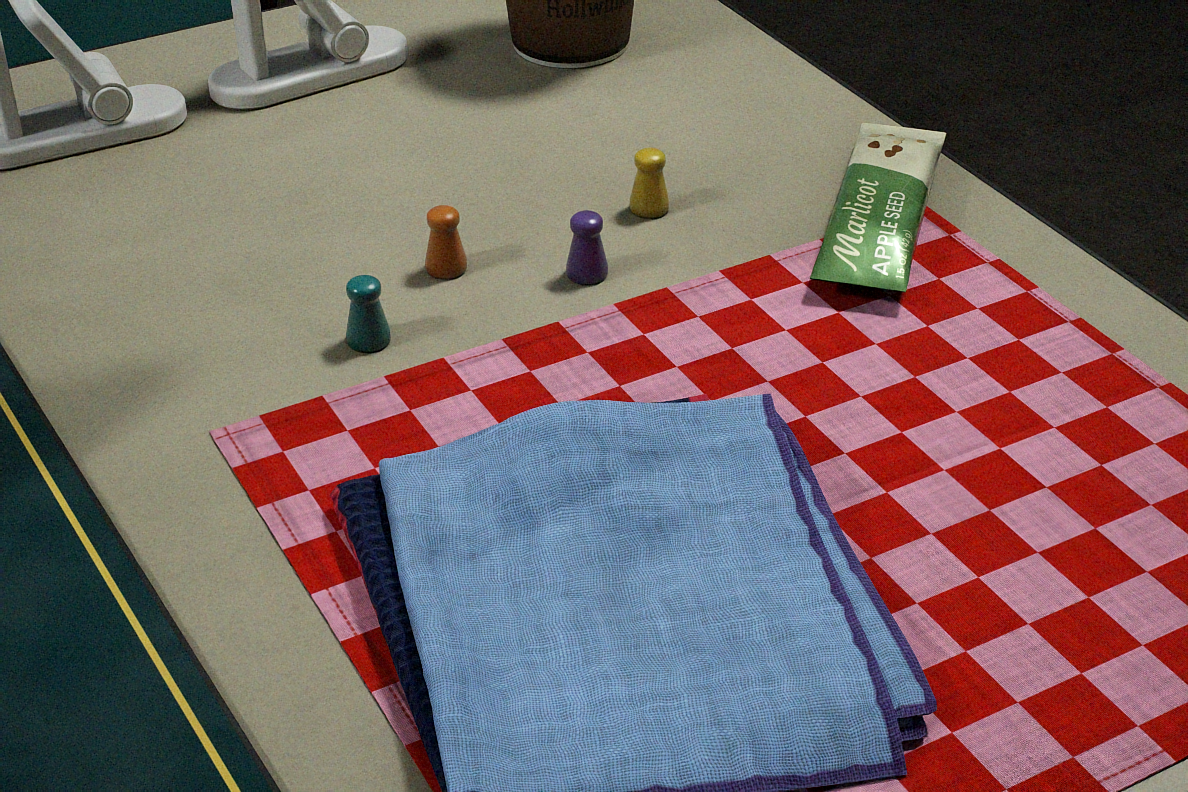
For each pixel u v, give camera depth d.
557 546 0.531
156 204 0.727
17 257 0.696
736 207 0.722
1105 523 0.563
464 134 0.773
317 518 0.568
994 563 0.548
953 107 2.366
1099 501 0.571
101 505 0.571
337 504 0.559
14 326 0.657
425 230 0.709
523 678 0.492
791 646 0.502
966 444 0.595
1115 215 2.142
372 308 0.635
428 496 0.547
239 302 0.669
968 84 2.419
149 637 0.522
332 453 0.594
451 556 0.530
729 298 0.667
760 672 0.494
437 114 0.788
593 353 0.639
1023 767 0.483
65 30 1.295
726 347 0.641
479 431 0.564
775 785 0.472
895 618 0.529
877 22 2.577
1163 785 0.479
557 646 0.502
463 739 0.465
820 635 0.505
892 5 2.623
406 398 0.618
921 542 0.556
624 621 0.510
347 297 0.671
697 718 0.480
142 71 0.824
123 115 0.761
